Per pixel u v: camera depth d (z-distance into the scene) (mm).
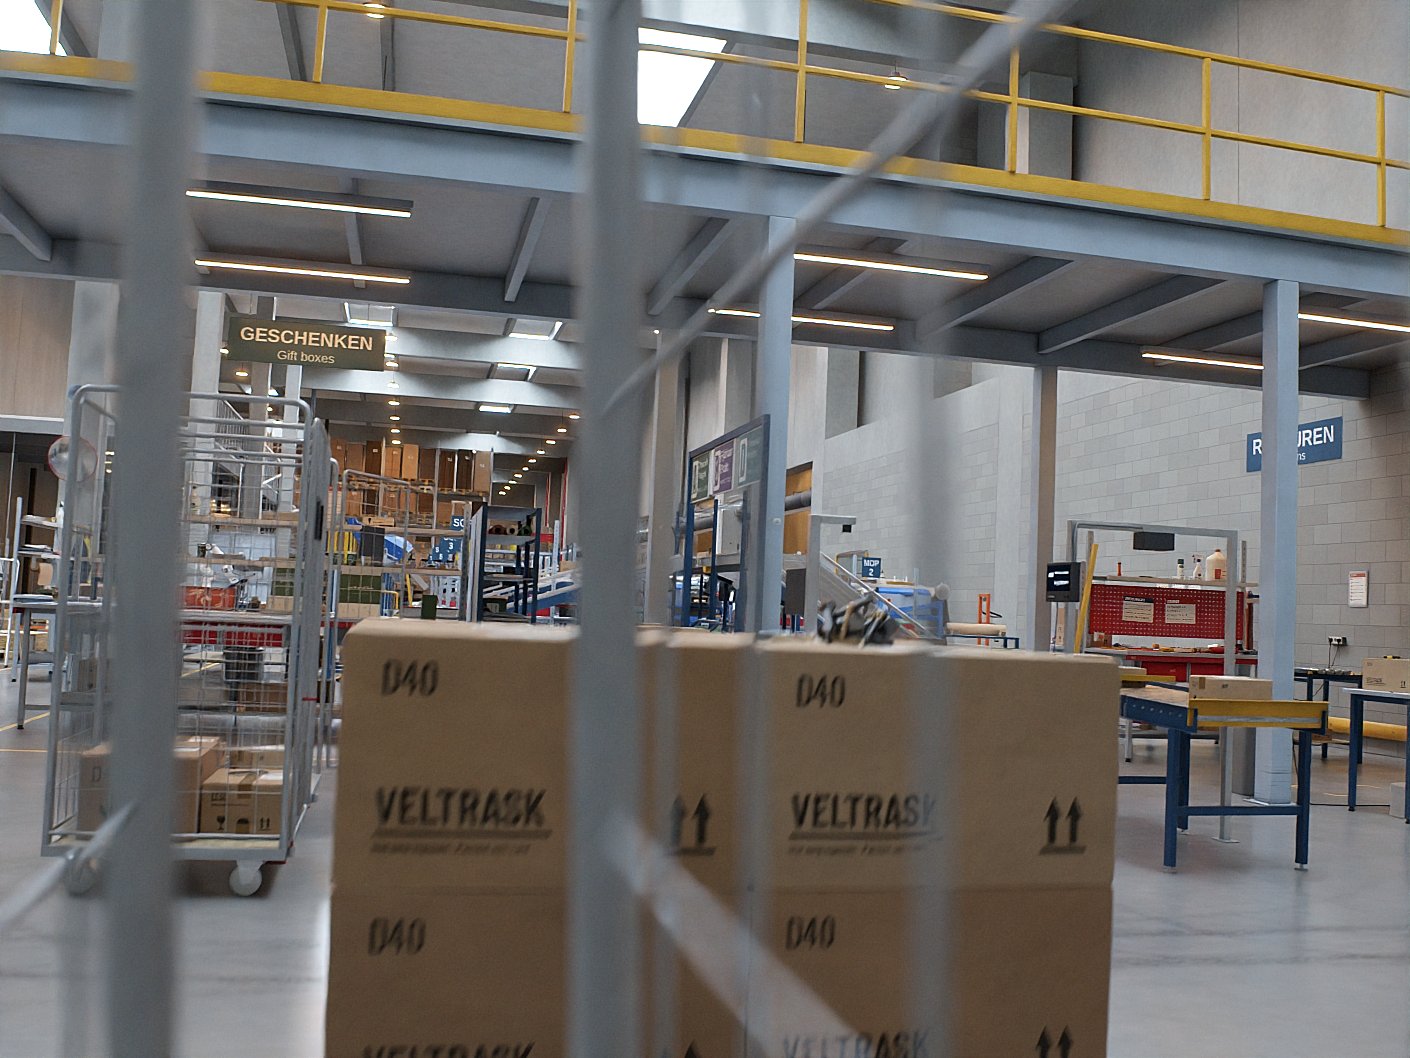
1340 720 12092
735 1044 1545
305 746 4880
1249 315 10182
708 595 18129
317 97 6794
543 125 7065
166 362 426
